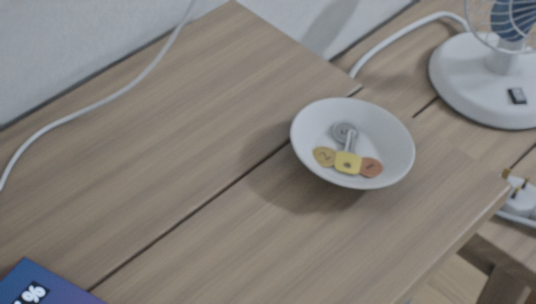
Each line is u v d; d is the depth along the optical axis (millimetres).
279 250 827
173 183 858
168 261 801
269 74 974
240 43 999
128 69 947
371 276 823
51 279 760
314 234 845
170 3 1009
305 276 813
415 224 870
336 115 926
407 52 1389
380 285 819
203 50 983
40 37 879
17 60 872
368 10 1412
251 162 890
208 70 964
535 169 1268
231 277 800
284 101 951
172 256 805
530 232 1193
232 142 903
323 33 1337
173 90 937
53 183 837
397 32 1404
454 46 1371
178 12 1030
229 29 1011
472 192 908
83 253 793
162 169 867
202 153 888
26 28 857
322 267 822
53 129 879
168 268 796
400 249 848
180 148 888
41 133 871
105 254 796
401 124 918
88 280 777
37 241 794
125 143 881
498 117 1299
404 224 868
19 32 853
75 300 750
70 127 884
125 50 994
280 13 1208
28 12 848
